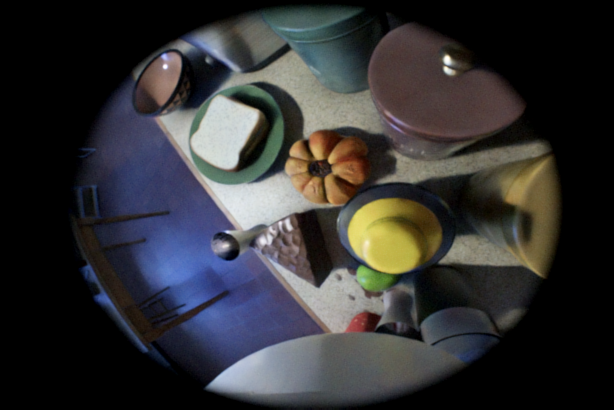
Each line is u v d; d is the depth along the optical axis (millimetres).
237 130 279
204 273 1684
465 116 112
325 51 166
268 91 297
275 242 247
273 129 283
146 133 1746
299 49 173
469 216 197
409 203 123
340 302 300
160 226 1813
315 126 280
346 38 149
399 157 249
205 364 1939
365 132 259
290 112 289
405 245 96
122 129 1895
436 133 118
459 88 110
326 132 247
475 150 220
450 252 243
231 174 317
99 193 2214
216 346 1798
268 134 288
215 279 1648
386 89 124
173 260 1811
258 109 291
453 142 128
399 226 98
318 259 256
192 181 1595
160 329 1059
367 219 125
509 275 221
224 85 322
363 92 253
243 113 272
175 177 1660
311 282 237
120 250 2169
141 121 1761
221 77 323
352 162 236
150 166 1767
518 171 125
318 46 159
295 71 279
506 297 223
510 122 103
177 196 1678
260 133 281
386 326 231
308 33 139
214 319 1735
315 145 244
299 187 264
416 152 194
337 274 296
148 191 1817
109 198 2120
